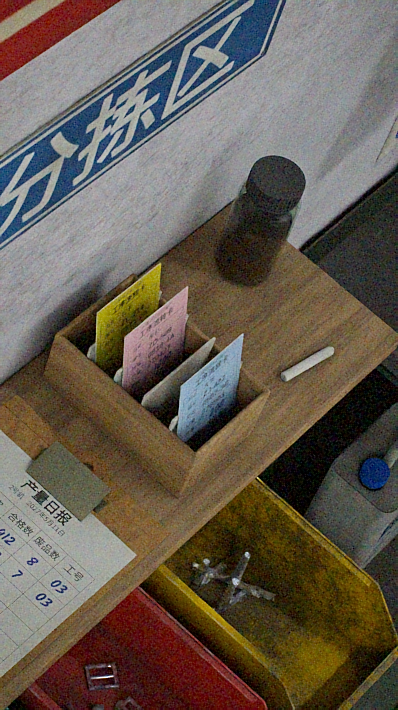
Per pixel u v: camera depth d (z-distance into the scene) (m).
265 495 2.585
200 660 2.461
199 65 1.943
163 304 2.143
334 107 2.434
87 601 2.015
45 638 1.981
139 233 2.169
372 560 3.338
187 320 2.137
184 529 2.091
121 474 2.111
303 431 2.211
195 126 2.073
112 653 2.569
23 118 1.703
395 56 2.494
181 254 2.294
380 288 2.857
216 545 2.694
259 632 2.635
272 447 2.174
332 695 2.608
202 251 2.304
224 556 2.687
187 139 2.081
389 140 2.757
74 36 1.670
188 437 2.089
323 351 2.250
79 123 1.800
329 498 3.182
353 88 2.443
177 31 1.848
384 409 3.518
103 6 1.664
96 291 2.188
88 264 2.104
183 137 2.066
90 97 1.779
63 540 2.047
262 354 2.241
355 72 2.402
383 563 3.339
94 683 2.540
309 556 2.613
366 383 3.540
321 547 2.582
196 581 2.618
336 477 3.138
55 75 1.695
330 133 2.500
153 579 2.506
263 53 2.065
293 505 3.363
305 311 2.289
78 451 2.115
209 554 2.684
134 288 2.074
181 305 2.093
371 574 3.322
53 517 2.059
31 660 1.965
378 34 2.370
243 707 2.455
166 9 1.790
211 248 2.309
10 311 2.012
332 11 2.171
